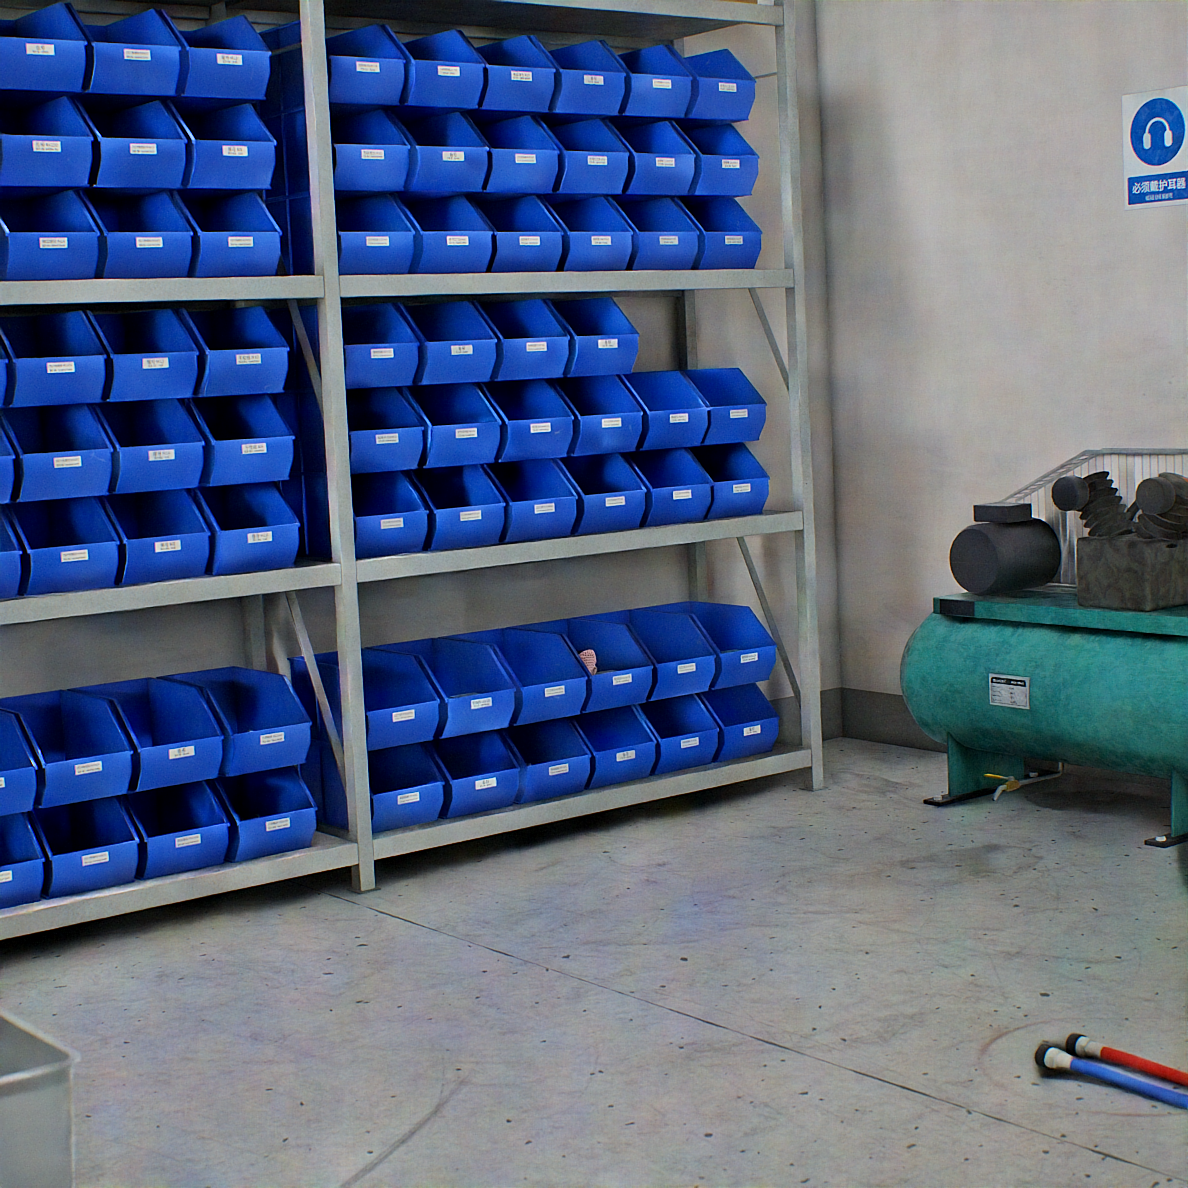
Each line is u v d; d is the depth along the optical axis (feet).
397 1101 11.353
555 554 16.944
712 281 17.825
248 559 15.317
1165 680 16.095
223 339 16.100
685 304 19.613
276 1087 11.664
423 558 16.155
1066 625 17.050
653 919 14.813
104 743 15.121
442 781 16.470
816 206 20.822
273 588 15.353
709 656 18.134
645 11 17.216
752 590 20.564
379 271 15.947
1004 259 19.095
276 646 17.297
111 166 14.467
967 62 19.197
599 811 17.373
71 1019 13.087
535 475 17.505
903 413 20.300
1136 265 17.937
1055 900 14.786
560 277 16.824
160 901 14.918
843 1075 11.427
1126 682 16.376
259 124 15.328
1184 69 17.339
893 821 17.511
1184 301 17.584
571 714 17.324
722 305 20.123
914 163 19.848
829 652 21.267
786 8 18.175
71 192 14.621
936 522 20.102
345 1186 10.189
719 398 18.850
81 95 14.571
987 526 17.710
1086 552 16.922
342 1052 12.219
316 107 15.347
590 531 17.346
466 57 16.435
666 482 18.428
